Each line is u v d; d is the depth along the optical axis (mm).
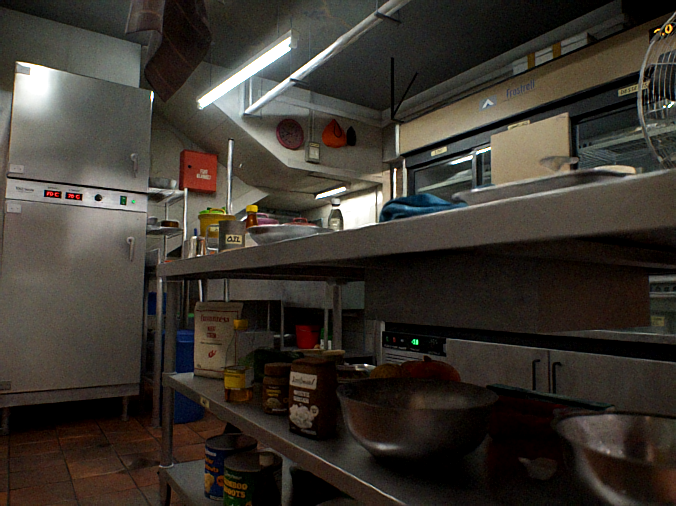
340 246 751
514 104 2771
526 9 3066
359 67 3896
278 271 1599
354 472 764
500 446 904
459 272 1002
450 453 741
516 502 656
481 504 649
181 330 3029
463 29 3314
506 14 3126
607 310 979
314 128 4338
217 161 4733
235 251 1105
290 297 4899
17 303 2424
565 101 2547
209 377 1598
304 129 4308
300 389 962
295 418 968
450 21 3219
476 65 3832
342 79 4119
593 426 648
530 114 2739
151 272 2829
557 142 1145
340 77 4081
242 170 4652
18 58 3124
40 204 2505
